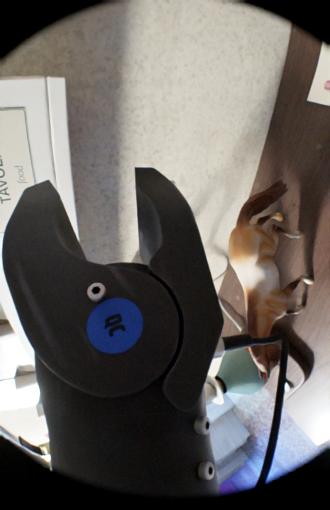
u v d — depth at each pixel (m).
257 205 0.279
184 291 0.079
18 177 0.144
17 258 0.080
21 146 0.135
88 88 0.191
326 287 0.300
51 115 0.135
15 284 0.074
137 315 0.072
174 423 0.065
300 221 0.317
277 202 0.343
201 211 0.355
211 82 0.248
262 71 0.273
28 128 0.132
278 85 0.299
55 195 0.108
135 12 0.170
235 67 0.252
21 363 0.271
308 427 0.355
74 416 0.063
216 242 0.421
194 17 0.196
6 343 0.242
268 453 0.067
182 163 0.289
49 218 0.095
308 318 0.333
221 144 0.305
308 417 0.354
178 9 0.185
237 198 0.385
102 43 0.175
